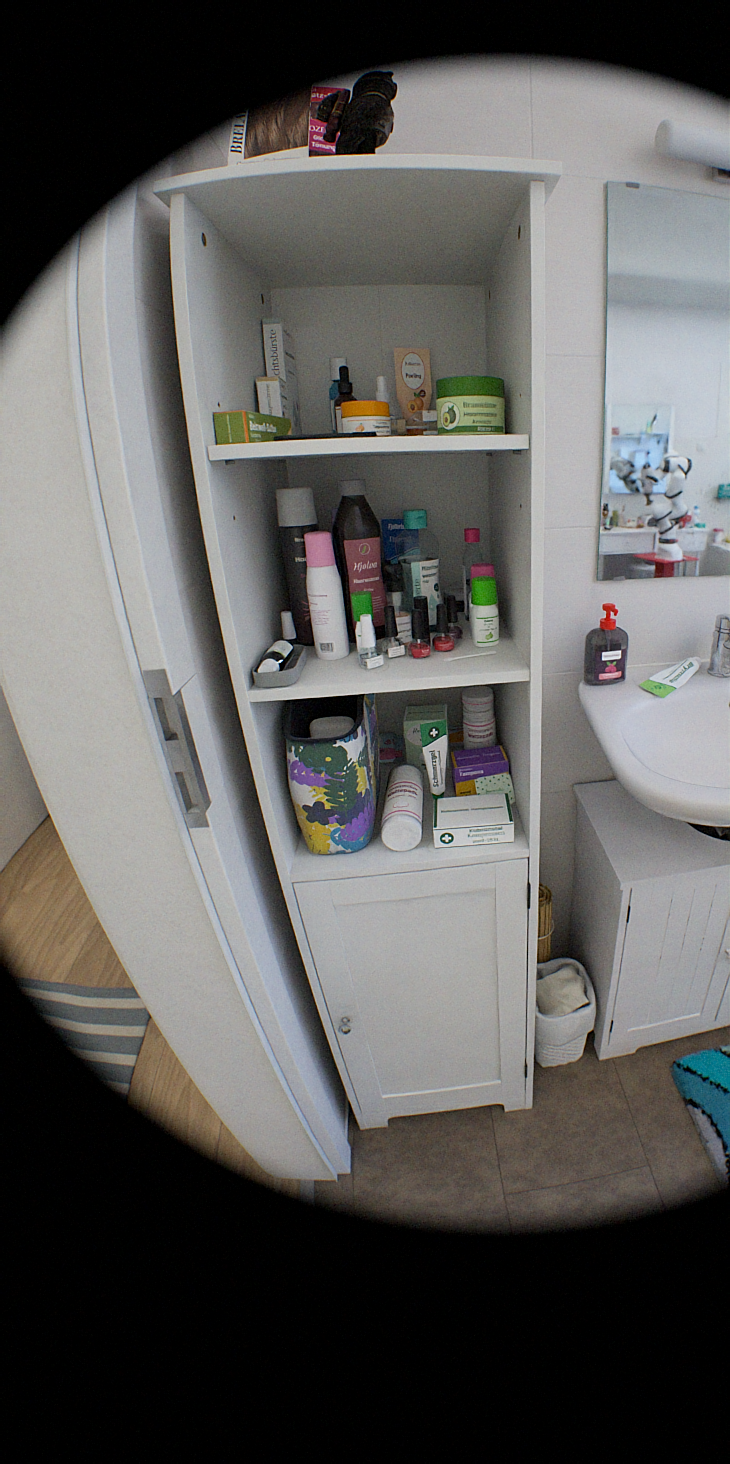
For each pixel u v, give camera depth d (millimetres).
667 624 1074
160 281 484
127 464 414
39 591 417
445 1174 873
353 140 467
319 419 830
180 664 503
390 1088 918
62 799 486
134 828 510
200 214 463
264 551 702
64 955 1297
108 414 393
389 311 790
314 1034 871
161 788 499
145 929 557
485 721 917
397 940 776
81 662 444
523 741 733
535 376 530
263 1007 648
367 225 554
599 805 1093
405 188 472
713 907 978
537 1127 968
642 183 783
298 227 542
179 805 525
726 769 982
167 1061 1053
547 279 819
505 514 754
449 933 786
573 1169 879
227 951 596
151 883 536
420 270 718
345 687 619
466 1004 854
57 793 483
